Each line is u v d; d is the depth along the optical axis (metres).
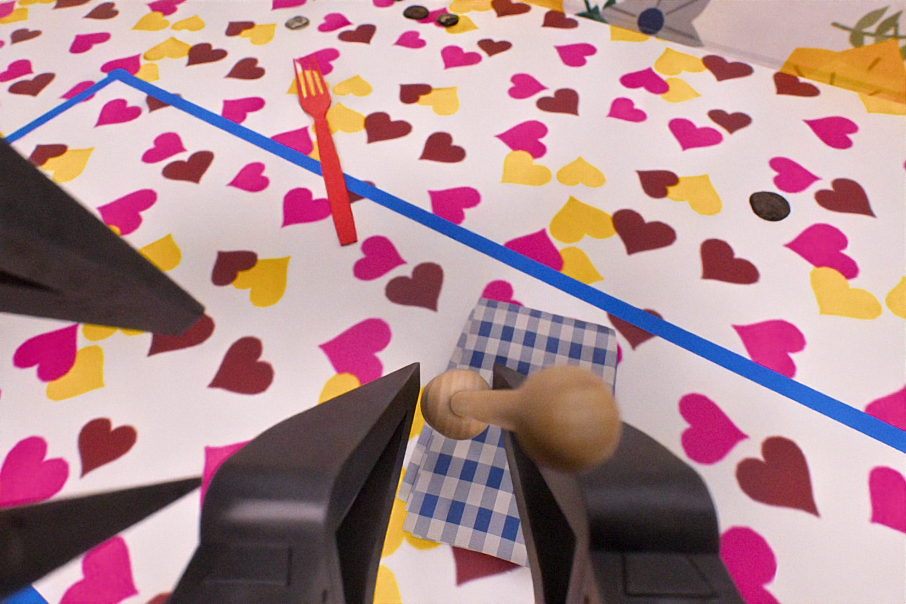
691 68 0.421
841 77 0.394
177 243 0.330
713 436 0.247
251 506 0.067
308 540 0.067
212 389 0.270
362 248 0.323
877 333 0.276
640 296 0.295
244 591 0.061
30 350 0.288
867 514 0.225
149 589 0.218
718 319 0.284
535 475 0.111
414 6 0.491
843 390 0.258
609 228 0.325
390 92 0.416
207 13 0.502
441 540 0.210
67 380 0.276
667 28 0.438
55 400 0.270
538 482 0.109
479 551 0.208
